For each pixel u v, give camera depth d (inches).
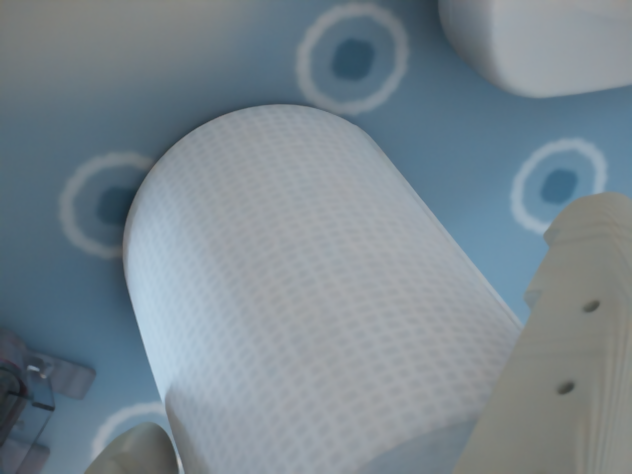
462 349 4.78
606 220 4.61
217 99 6.76
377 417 4.47
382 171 6.37
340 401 4.61
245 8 6.55
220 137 6.56
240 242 5.69
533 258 8.01
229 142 6.48
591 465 3.59
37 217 6.79
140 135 6.73
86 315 7.19
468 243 7.79
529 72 6.32
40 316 7.10
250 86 6.78
